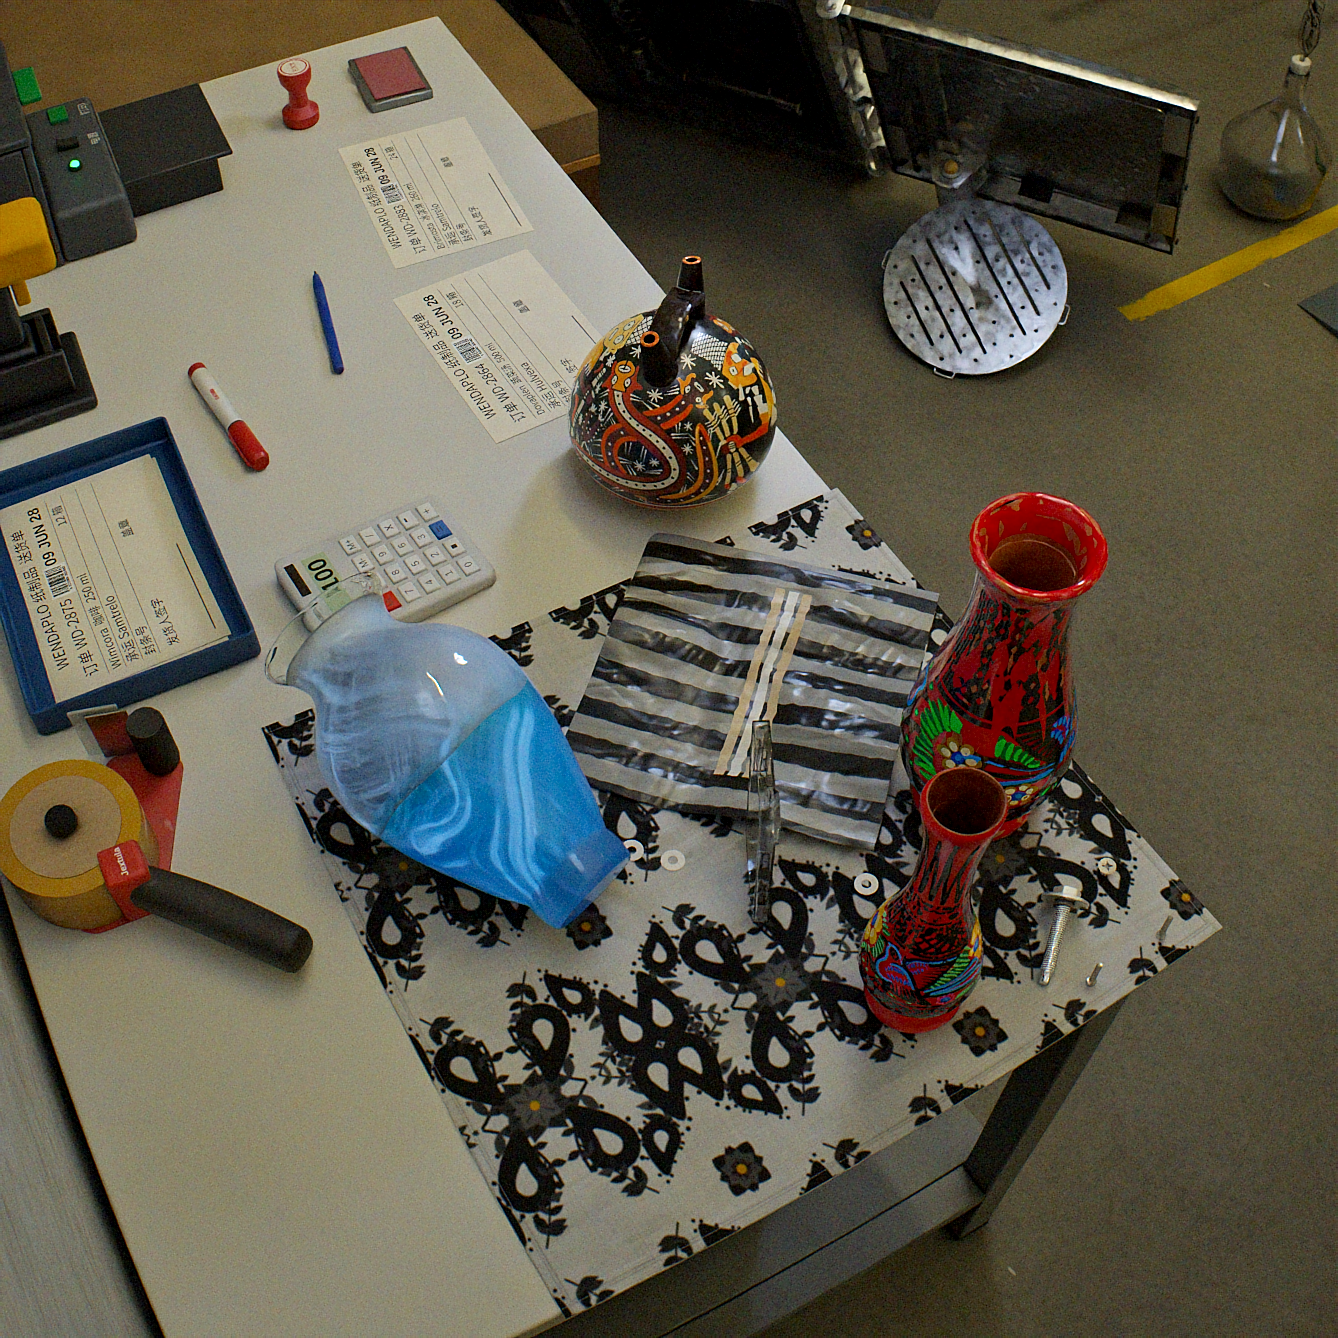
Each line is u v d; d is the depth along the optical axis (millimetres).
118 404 1256
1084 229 2809
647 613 1105
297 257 1425
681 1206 770
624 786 1000
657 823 982
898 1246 1238
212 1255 716
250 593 1111
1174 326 2607
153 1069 805
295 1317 693
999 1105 1182
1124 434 2398
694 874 952
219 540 1149
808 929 923
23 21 2392
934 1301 1349
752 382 1170
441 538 1152
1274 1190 1442
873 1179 1294
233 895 870
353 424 1260
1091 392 2471
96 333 1324
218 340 1328
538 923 915
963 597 2131
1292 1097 1533
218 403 1245
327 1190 758
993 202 2572
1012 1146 1187
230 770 987
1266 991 1646
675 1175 785
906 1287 1361
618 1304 1180
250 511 1176
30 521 1137
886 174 2913
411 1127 797
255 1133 781
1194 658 2053
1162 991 1650
